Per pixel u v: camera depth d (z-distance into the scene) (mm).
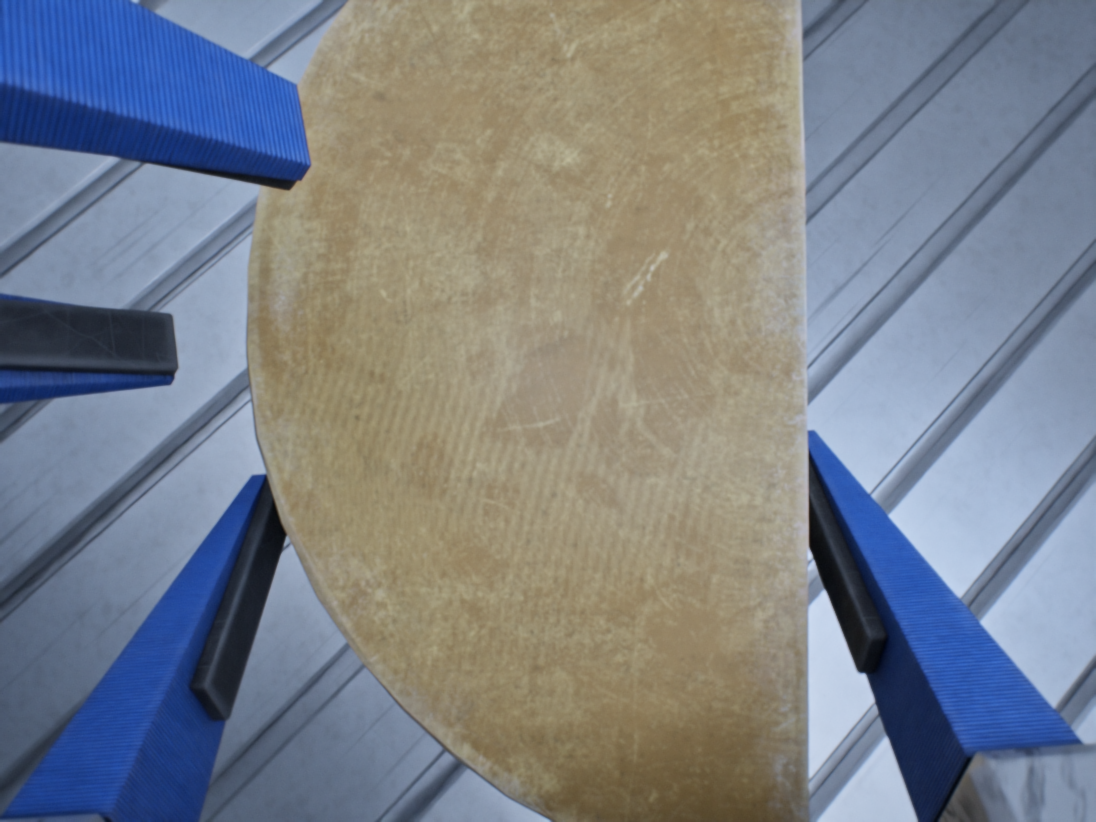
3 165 297
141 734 71
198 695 80
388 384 90
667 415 89
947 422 313
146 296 294
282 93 57
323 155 94
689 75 94
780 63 94
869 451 296
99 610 268
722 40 94
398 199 93
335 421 90
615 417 89
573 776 86
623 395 89
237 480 279
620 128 93
